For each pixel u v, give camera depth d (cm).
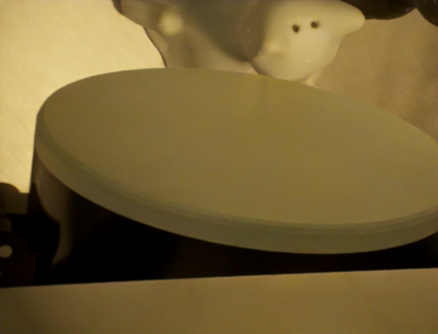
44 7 42.0
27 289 10.9
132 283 11.0
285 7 35.9
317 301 10.2
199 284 10.9
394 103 51.1
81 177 15.8
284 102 20.1
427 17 40.2
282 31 35.2
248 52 36.1
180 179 16.0
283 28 35.3
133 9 41.9
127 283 11.0
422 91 51.9
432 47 51.8
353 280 10.9
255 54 35.4
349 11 35.8
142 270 15.5
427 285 10.7
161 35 43.5
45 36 42.1
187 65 43.0
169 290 10.7
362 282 10.8
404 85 51.3
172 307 10.1
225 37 39.5
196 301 10.3
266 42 34.6
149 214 15.2
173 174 16.1
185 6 40.6
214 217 15.0
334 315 9.8
